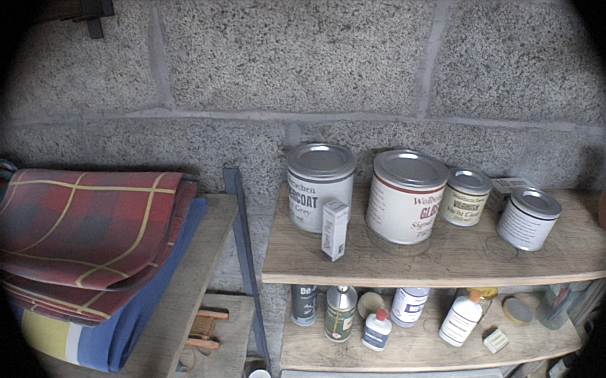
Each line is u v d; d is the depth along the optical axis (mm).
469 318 569
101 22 429
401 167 418
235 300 747
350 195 444
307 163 428
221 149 551
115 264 322
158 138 543
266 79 475
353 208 504
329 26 428
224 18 427
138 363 287
